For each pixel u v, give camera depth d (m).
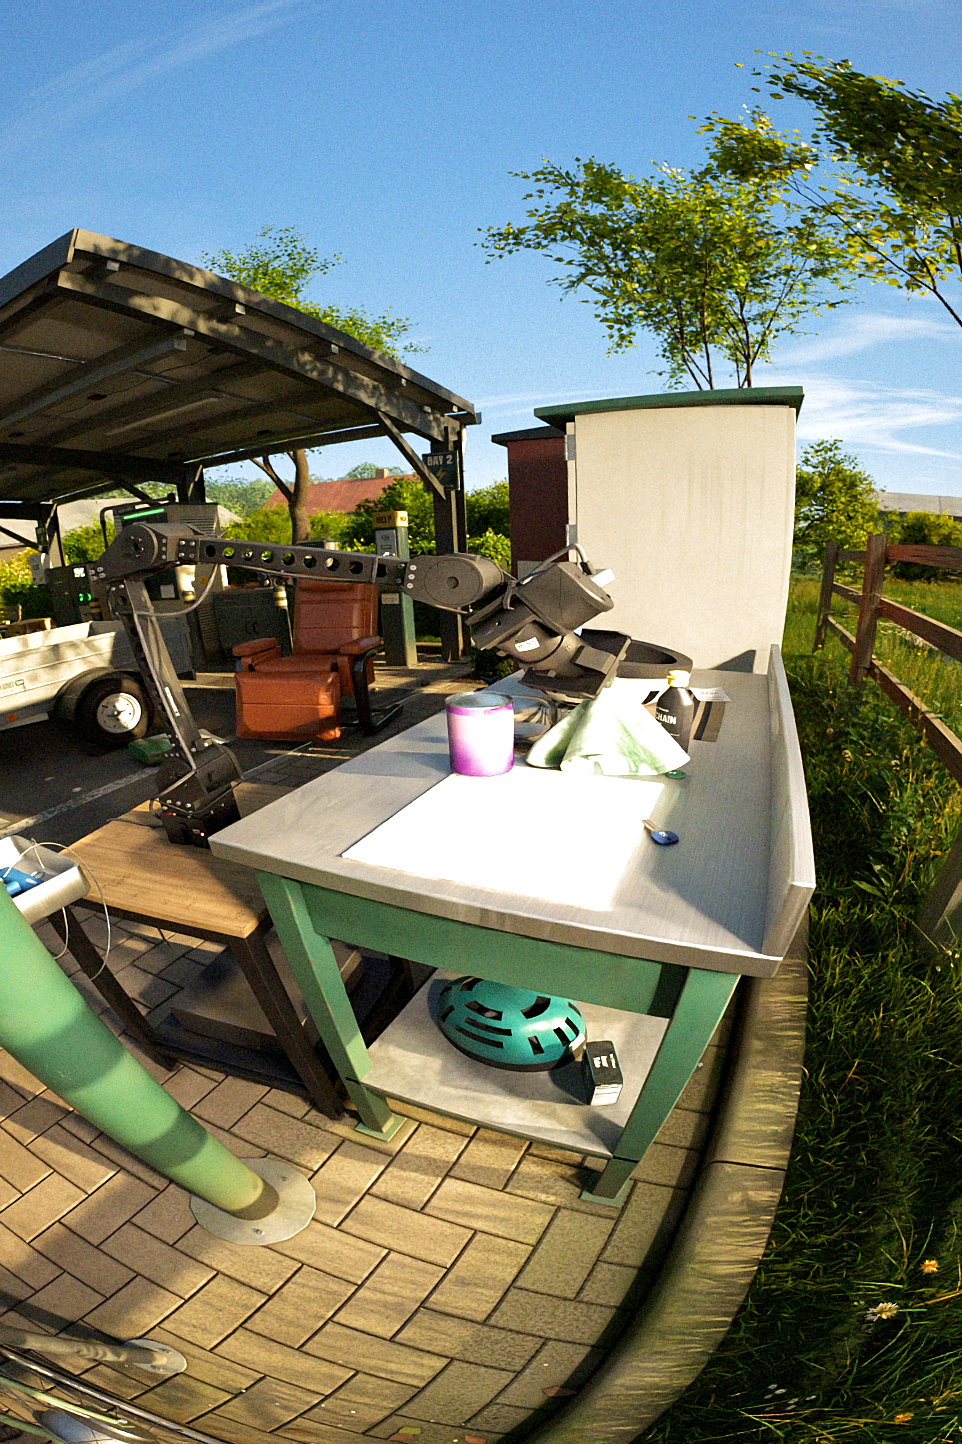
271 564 0.607
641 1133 0.569
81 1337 0.271
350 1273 0.570
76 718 2.804
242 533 18.805
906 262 1.642
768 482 1.074
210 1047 0.949
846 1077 0.849
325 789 0.674
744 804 0.602
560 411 1.129
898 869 1.441
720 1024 1.130
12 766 2.800
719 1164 0.709
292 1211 0.692
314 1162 0.810
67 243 1.179
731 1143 0.746
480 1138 0.875
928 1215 0.484
